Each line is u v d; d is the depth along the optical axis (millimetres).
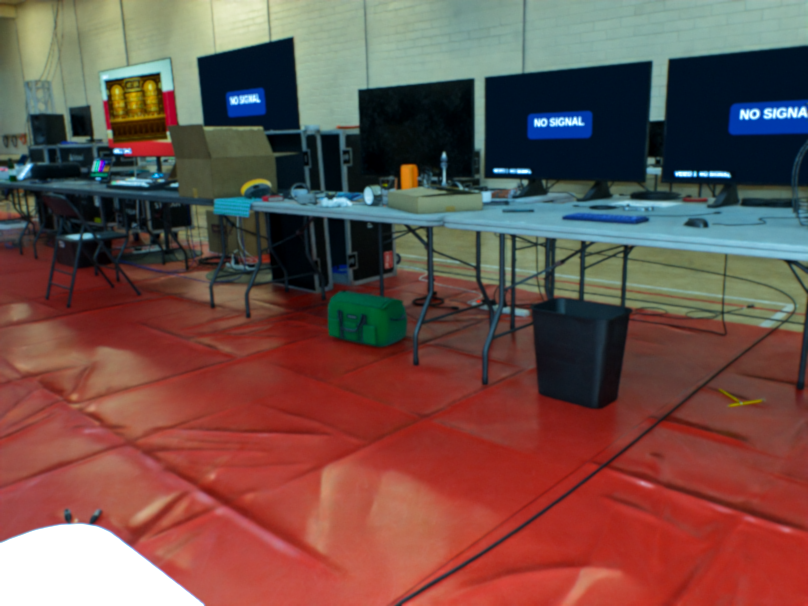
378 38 9425
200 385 3104
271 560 1793
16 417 2789
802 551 1774
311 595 1651
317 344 3684
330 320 3717
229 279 5457
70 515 2009
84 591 524
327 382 3101
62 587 530
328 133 4945
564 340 2730
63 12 15817
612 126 3365
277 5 10718
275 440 2513
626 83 3277
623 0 7058
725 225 2453
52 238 6362
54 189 5918
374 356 3456
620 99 3312
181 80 12978
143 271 5942
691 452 2336
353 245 5085
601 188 3547
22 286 5430
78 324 4224
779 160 2885
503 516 1972
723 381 2990
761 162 2934
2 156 8858
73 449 2481
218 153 4159
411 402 2841
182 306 4624
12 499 2138
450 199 3110
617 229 2421
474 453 2369
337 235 5661
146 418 2745
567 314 2688
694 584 1655
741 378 3020
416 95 4196
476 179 8476
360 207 3440
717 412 2662
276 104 5121
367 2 9438
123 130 6663
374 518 1979
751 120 2930
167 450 2453
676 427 2537
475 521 1951
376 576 1716
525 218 2811
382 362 3360
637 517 1950
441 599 1625
